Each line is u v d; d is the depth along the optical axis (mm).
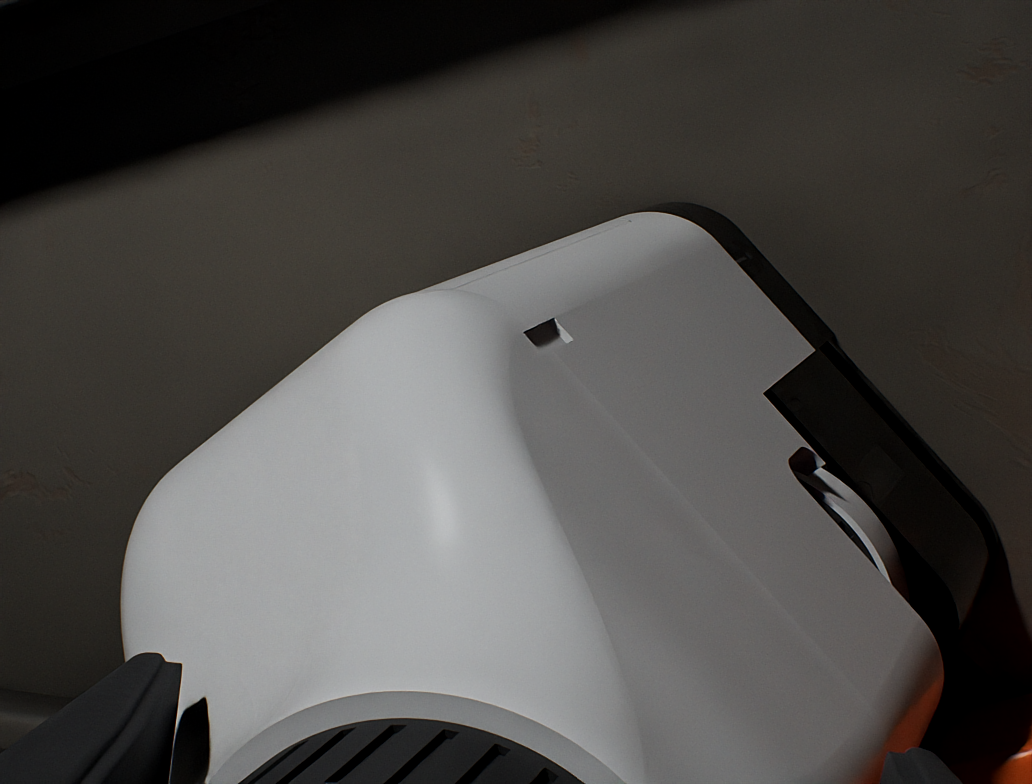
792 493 176
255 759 130
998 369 215
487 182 227
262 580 143
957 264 214
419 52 226
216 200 236
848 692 155
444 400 143
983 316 215
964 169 212
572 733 125
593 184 223
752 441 177
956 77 211
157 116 236
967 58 210
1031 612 219
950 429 218
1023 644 220
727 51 217
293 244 234
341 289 234
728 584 152
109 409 244
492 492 138
